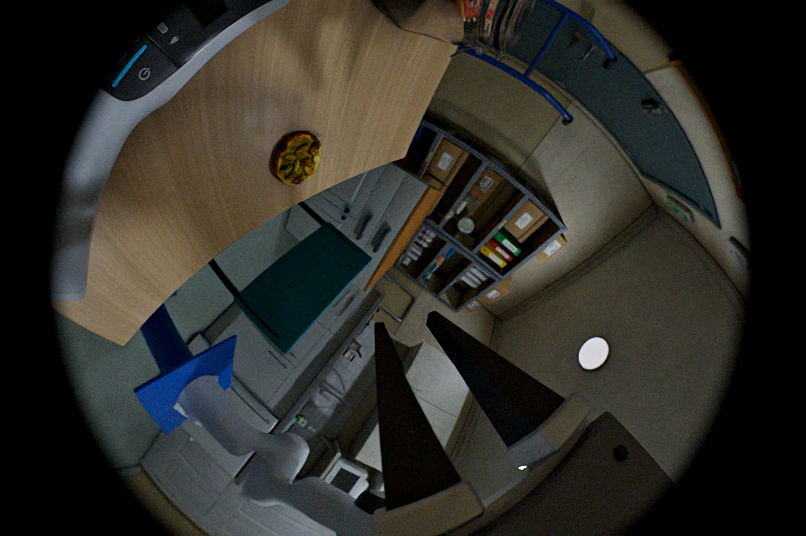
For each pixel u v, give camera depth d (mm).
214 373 382
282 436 360
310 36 84
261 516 531
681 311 404
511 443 51
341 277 532
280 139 156
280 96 117
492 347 2424
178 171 79
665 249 659
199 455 624
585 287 1513
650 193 751
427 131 1656
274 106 120
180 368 239
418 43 175
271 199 204
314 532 604
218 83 62
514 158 1429
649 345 576
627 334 802
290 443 348
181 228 108
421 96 310
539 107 1023
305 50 94
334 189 1056
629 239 1108
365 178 986
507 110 1183
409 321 2216
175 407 220
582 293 1517
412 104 311
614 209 1107
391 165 917
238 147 119
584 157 1054
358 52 134
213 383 351
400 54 176
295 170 190
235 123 100
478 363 74
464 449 1493
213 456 476
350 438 1310
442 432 1328
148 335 258
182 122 59
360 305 1445
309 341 1194
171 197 84
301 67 107
